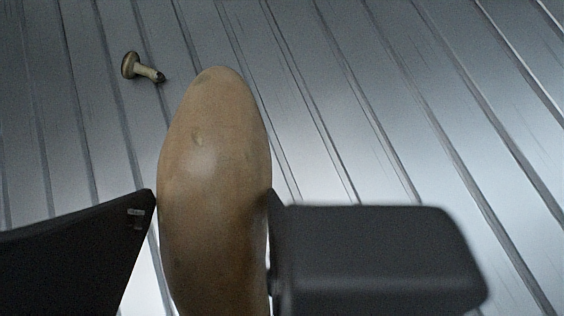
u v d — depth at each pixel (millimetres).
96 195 392
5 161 413
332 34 396
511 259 311
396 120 353
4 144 421
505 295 293
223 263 135
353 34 391
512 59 362
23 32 476
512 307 290
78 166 396
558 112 333
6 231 83
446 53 379
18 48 464
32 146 414
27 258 77
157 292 339
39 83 441
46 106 428
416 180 332
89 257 101
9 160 413
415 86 362
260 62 399
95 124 409
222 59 409
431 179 330
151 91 411
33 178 400
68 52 464
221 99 138
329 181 345
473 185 327
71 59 444
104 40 461
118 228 117
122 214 120
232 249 135
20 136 421
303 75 385
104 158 394
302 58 392
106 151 396
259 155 144
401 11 390
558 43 351
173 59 420
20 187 399
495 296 294
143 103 407
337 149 354
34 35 467
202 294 139
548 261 296
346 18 398
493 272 299
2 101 441
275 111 377
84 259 98
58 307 88
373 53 380
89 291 102
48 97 432
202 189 129
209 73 145
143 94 411
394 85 365
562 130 325
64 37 470
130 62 394
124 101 413
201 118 133
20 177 403
